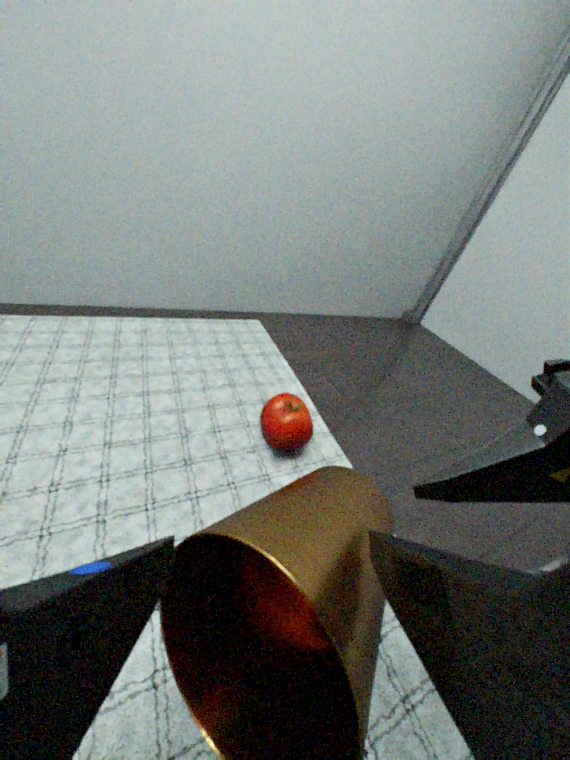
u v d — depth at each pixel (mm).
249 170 412
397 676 178
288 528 89
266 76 351
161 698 148
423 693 175
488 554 268
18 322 368
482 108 484
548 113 502
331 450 322
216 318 518
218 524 92
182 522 222
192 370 376
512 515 314
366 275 632
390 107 429
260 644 117
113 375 333
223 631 115
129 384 328
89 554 191
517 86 481
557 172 498
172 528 217
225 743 87
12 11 252
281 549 79
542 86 487
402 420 407
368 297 680
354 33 356
